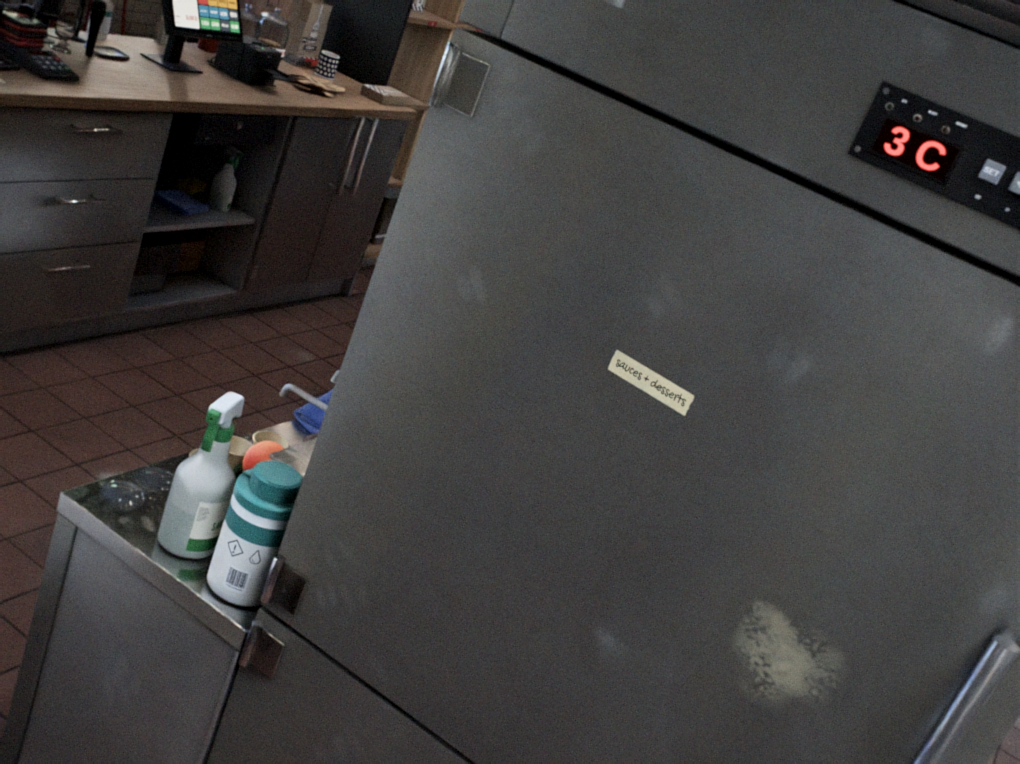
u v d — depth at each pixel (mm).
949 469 1097
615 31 1182
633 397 1243
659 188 1186
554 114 1228
